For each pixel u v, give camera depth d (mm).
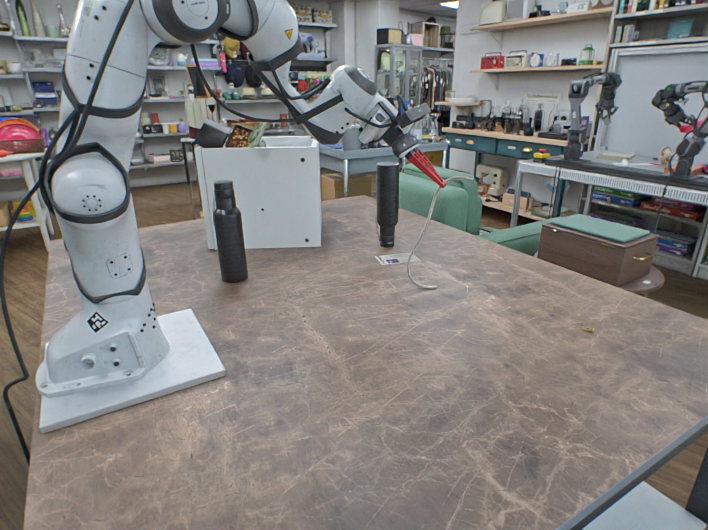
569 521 563
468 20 4592
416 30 7343
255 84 5853
